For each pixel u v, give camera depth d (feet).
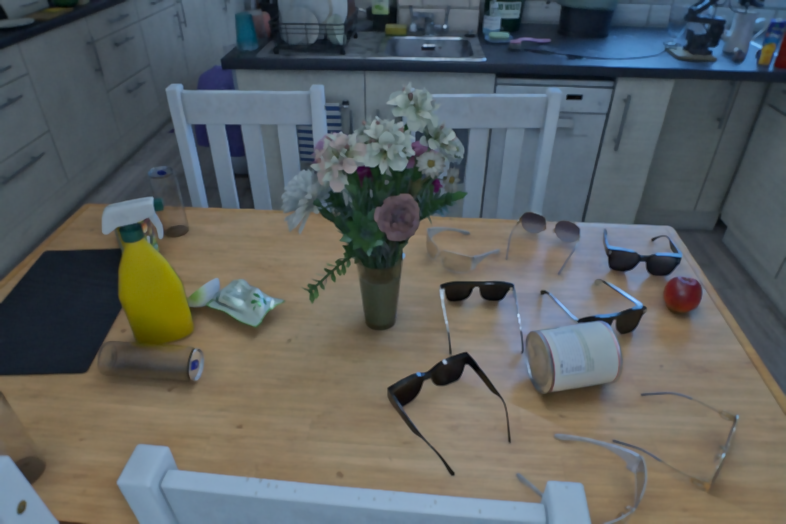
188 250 3.893
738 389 2.827
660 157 7.850
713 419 2.665
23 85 7.906
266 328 3.211
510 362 2.993
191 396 2.775
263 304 3.180
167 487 1.530
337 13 6.538
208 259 3.801
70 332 3.144
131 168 10.633
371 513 1.501
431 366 2.965
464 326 3.238
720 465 2.249
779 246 6.807
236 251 3.886
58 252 3.838
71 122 9.100
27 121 8.027
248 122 4.642
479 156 4.759
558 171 7.106
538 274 3.677
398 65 6.297
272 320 3.271
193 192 4.991
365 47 6.881
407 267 3.736
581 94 6.475
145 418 2.654
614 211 7.392
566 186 7.229
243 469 2.426
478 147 4.709
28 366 2.913
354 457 2.485
